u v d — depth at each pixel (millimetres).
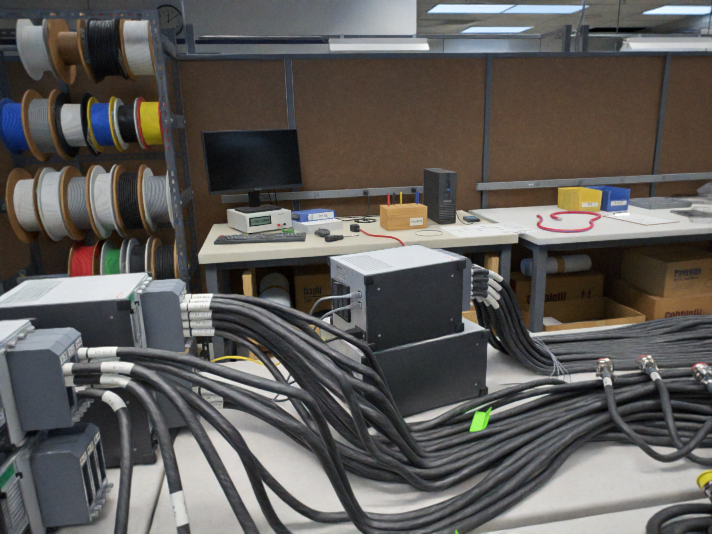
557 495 969
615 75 3375
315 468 1064
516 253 3572
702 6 8316
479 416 1179
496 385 1376
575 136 3433
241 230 2811
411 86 3180
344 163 3228
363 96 3148
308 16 5903
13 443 811
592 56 3312
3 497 780
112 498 994
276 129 2878
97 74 2444
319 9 5904
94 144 2481
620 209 3167
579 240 2541
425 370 1226
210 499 984
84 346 1004
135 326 1026
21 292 1053
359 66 3101
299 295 2974
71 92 2885
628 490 977
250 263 2469
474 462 997
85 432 922
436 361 1233
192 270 2734
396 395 1207
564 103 3365
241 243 2564
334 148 3196
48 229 2508
